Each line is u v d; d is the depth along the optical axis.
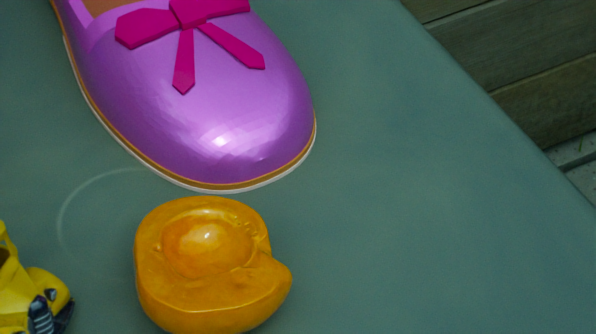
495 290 0.614
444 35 1.474
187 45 0.652
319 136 0.673
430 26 1.456
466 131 0.678
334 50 0.713
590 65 1.628
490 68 1.543
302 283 0.614
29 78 0.693
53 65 0.700
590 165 1.694
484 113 0.686
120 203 0.641
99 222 0.633
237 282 0.577
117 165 0.656
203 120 0.639
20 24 0.719
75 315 0.598
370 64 0.707
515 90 1.588
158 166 0.650
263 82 0.652
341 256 0.624
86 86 0.680
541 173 0.661
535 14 1.525
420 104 0.689
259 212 0.640
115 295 0.606
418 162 0.663
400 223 0.638
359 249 0.627
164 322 0.572
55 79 0.693
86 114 0.678
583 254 0.629
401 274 0.619
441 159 0.665
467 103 0.691
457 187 0.654
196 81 0.646
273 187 0.650
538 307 0.609
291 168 0.656
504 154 0.669
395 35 0.722
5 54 0.704
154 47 0.654
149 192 0.646
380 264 0.622
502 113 0.689
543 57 1.577
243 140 0.639
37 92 0.687
